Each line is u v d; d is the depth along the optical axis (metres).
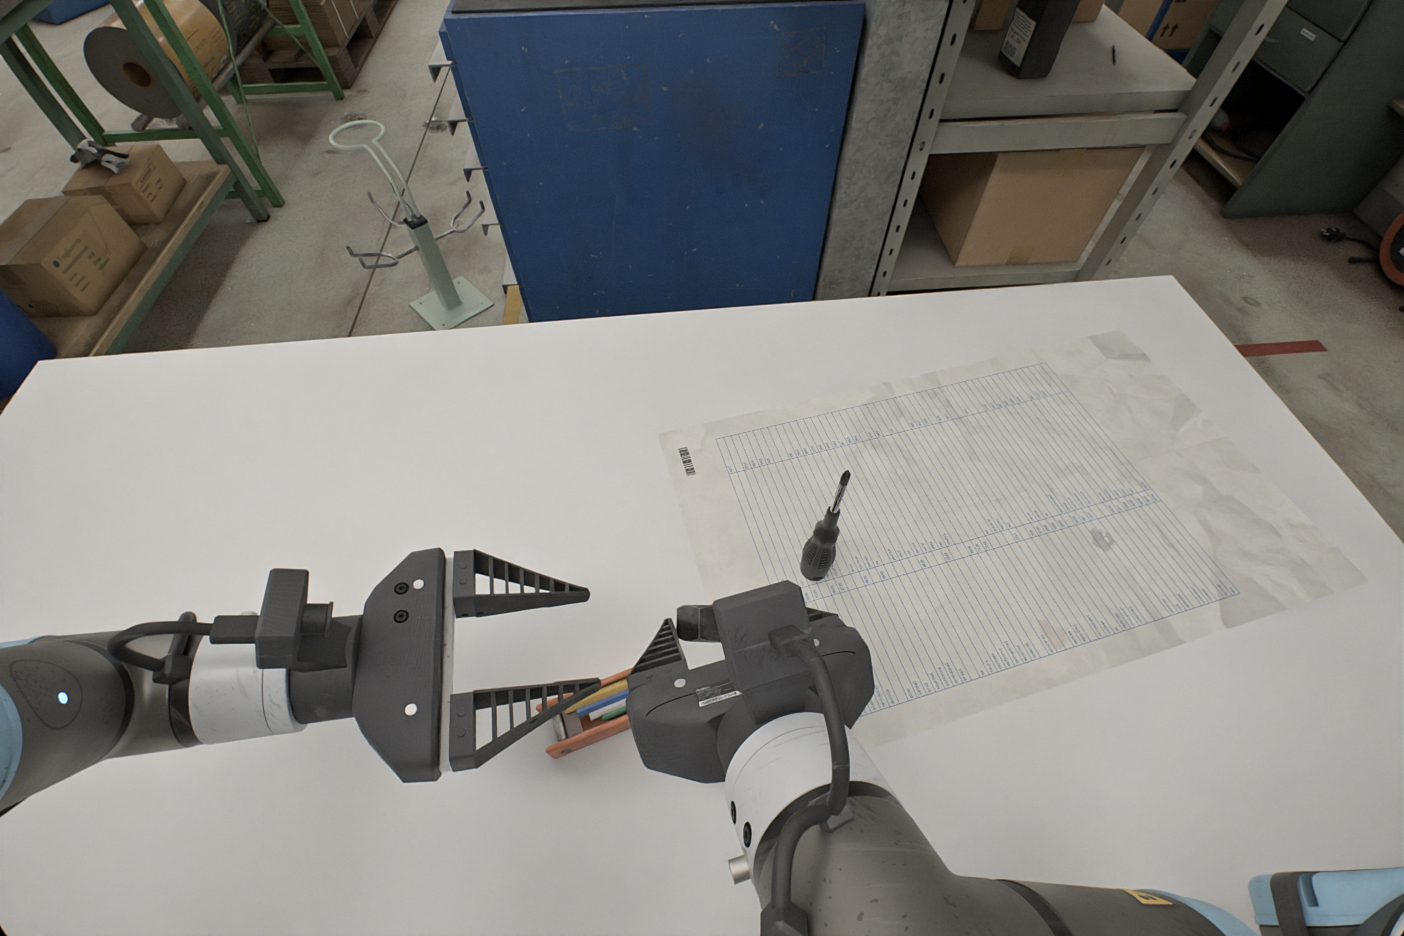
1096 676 0.479
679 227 1.050
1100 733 0.455
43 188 2.351
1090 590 0.521
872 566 0.535
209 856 0.411
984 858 0.409
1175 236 2.144
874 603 0.516
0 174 2.419
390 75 2.909
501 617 0.510
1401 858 0.404
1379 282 1.995
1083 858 0.409
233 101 2.760
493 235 2.158
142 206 1.787
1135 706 0.466
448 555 0.543
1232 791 0.432
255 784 0.436
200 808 0.428
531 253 1.068
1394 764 0.440
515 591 0.523
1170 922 0.189
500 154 0.921
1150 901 0.199
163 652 0.296
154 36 1.753
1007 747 0.450
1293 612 0.509
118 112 2.706
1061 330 0.710
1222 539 0.549
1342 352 1.807
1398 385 1.729
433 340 0.703
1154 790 0.433
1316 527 0.556
